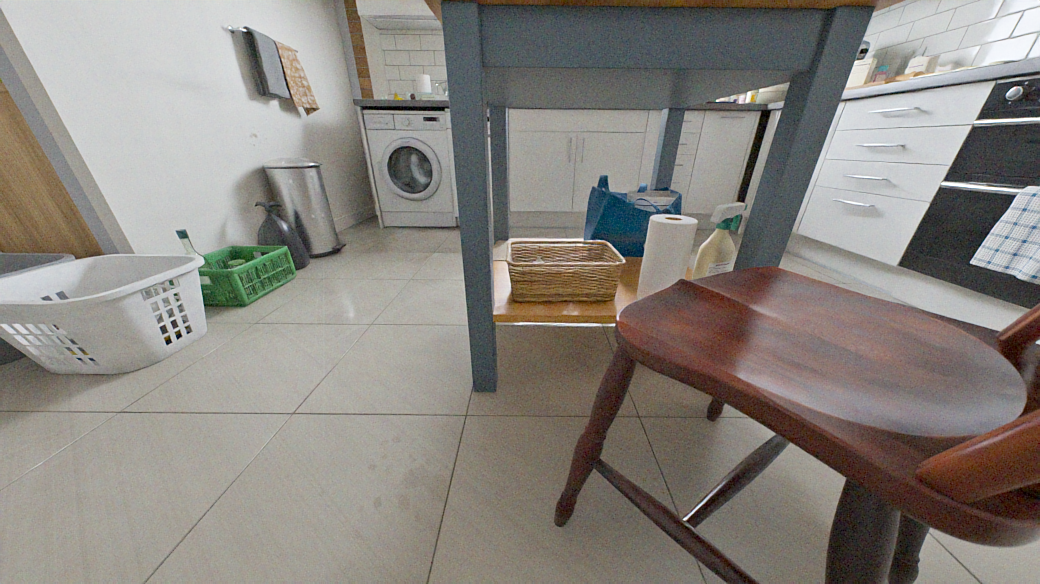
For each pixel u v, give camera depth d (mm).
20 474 669
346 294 1475
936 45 1758
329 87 2387
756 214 724
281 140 1930
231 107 1604
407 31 2506
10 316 830
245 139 1685
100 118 1115
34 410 827
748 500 635
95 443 740
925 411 279
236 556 541
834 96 591
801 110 606
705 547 386
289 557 541
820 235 1824
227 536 568
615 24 558
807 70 587
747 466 484
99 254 1240
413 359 1037
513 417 822
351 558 540
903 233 1421
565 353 1076
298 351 1072
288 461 702
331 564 532
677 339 373
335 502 624
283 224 1661
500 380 949
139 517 595
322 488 649
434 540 566
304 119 2125
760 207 711
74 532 572
